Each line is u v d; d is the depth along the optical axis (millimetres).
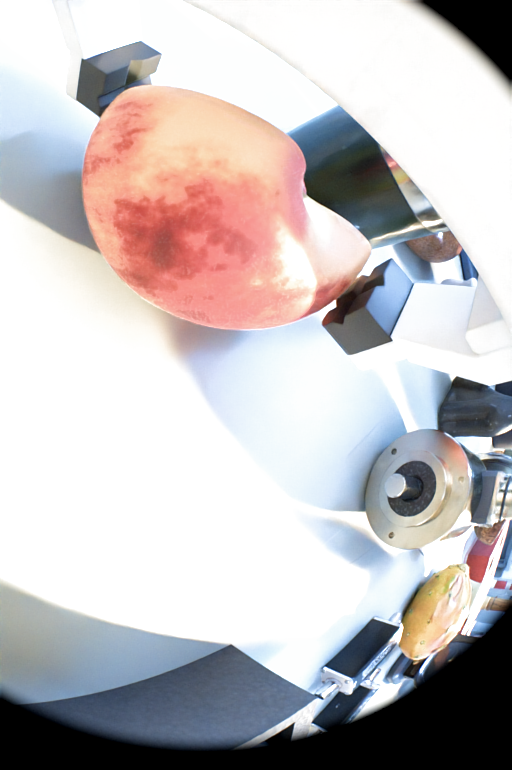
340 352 155
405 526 129
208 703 77
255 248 59
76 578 87
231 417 120
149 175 56
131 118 56
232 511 118
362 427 162
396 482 126
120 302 103
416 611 191
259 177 53
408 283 74
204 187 54
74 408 93
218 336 120
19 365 86
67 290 94
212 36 133
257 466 125
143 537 100
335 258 67
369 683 155
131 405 102
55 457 89
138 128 56
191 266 63
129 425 101
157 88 55
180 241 60
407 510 133
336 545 149
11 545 78
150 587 99
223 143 52
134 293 105
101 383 98
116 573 94
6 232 85
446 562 261
